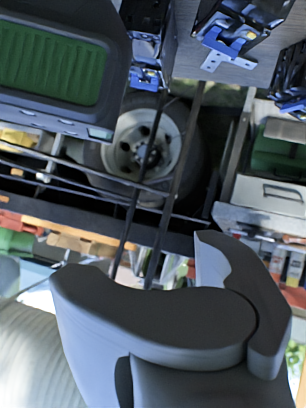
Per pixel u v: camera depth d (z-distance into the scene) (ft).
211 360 0.493
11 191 12.320
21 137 9.153
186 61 1.837
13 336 10.785
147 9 1.380
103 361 0.598
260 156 6.244
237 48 1.212
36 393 10.024
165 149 8.767
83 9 0.569
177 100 8.069
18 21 0.540
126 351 0.547
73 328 0.638
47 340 10.667
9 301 11.899
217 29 1.168
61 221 7.999
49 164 8.584
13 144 4.188
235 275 0.629
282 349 0.500
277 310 0.544
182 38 1.656
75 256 39.760
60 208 8.057
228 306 0.561
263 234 5.431
